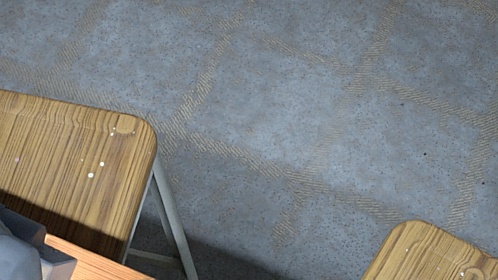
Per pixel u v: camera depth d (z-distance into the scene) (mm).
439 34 2444
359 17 2465
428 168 2281
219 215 2232
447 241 1448
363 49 2423
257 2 2486
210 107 2353
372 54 2417
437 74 2392
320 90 2372
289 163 2287
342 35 2441
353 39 2436
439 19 2464
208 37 2440
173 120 2338
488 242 2201
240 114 2344
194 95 2367
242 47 2426
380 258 1438
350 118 2338
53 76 2394
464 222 2222
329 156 2295
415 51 2421
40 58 2417
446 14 2471
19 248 679
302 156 2295
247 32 2446
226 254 2192
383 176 2272
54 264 843
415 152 2299
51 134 1532
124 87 2378
